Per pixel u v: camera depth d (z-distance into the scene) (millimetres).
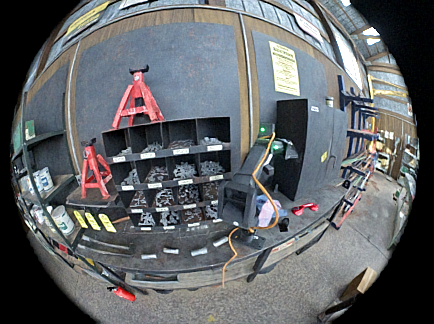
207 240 537
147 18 402
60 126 431
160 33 481
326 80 855
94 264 391
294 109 648
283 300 483
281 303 455
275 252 825
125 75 521
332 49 953
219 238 547
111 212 661
